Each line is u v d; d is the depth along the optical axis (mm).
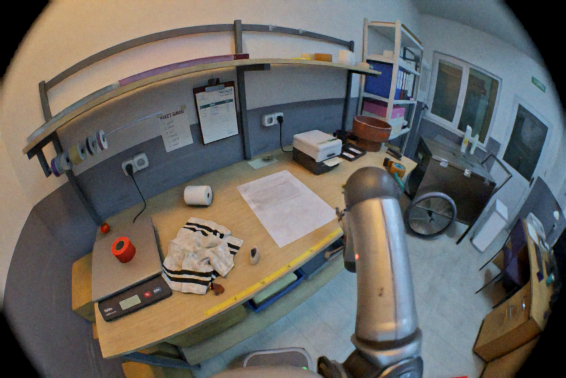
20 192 251
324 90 1233
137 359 377
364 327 167
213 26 589
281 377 134
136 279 438
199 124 844
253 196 861
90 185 612
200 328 774
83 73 352
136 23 385
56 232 510
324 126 1440
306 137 984
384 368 123
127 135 654
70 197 542
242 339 918
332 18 885
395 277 174
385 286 174
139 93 594
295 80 1051
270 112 1084
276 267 581
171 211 787
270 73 932
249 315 1051
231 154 1082
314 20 841
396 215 213
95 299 343
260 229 709
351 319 1129
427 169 1327
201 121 841
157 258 509
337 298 1281
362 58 1261
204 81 756
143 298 427
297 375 137
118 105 555
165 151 824
